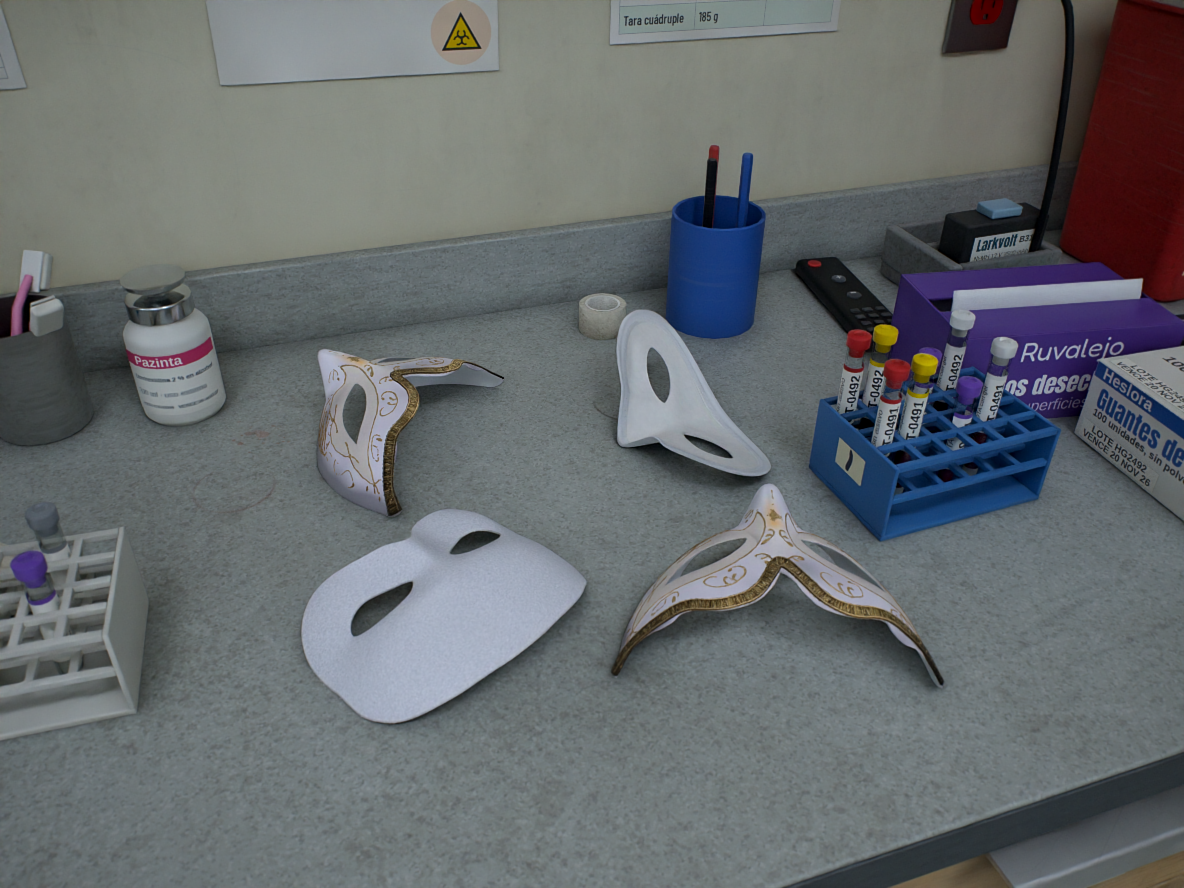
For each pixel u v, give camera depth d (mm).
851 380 650
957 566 621
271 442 728
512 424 750
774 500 575
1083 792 491
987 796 482
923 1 896
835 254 996
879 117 947
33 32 687
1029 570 618
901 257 936
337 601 558
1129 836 532
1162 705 530
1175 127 863
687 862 452
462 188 849
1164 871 654
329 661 540
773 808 476
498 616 536
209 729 512
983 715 523
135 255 790
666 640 566
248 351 839
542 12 792
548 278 903
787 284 956
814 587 528
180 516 656
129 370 812
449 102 806
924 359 611
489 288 889
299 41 743
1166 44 856
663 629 573
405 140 811
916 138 974
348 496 670
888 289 948
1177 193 874
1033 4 935
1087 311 748
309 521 652
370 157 809
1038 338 718
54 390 707
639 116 867
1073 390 750
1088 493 684
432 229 860
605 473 699
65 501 668
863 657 557
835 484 676
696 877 446
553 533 644
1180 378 686
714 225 886
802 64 891
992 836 484
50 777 487
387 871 447
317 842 459
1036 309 750
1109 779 494
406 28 763
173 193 774
